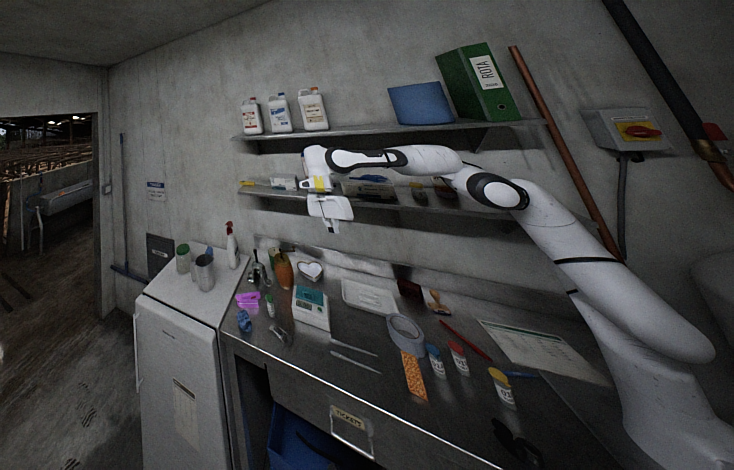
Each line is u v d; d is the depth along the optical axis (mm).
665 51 726
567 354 668
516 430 542
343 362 729
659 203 703
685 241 674
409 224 1020
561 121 822
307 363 740
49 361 1658
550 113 838
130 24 1601
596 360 648
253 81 1546
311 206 846
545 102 847
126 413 1296
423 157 698
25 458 1170
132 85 2323
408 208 866
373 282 1019
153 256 1868
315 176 826
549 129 811
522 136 868
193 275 1209
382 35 1159
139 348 1112
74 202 3707
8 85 1749
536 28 879
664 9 735
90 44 1867
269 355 782
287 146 1366
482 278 884
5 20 1322
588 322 550
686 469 441
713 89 676
